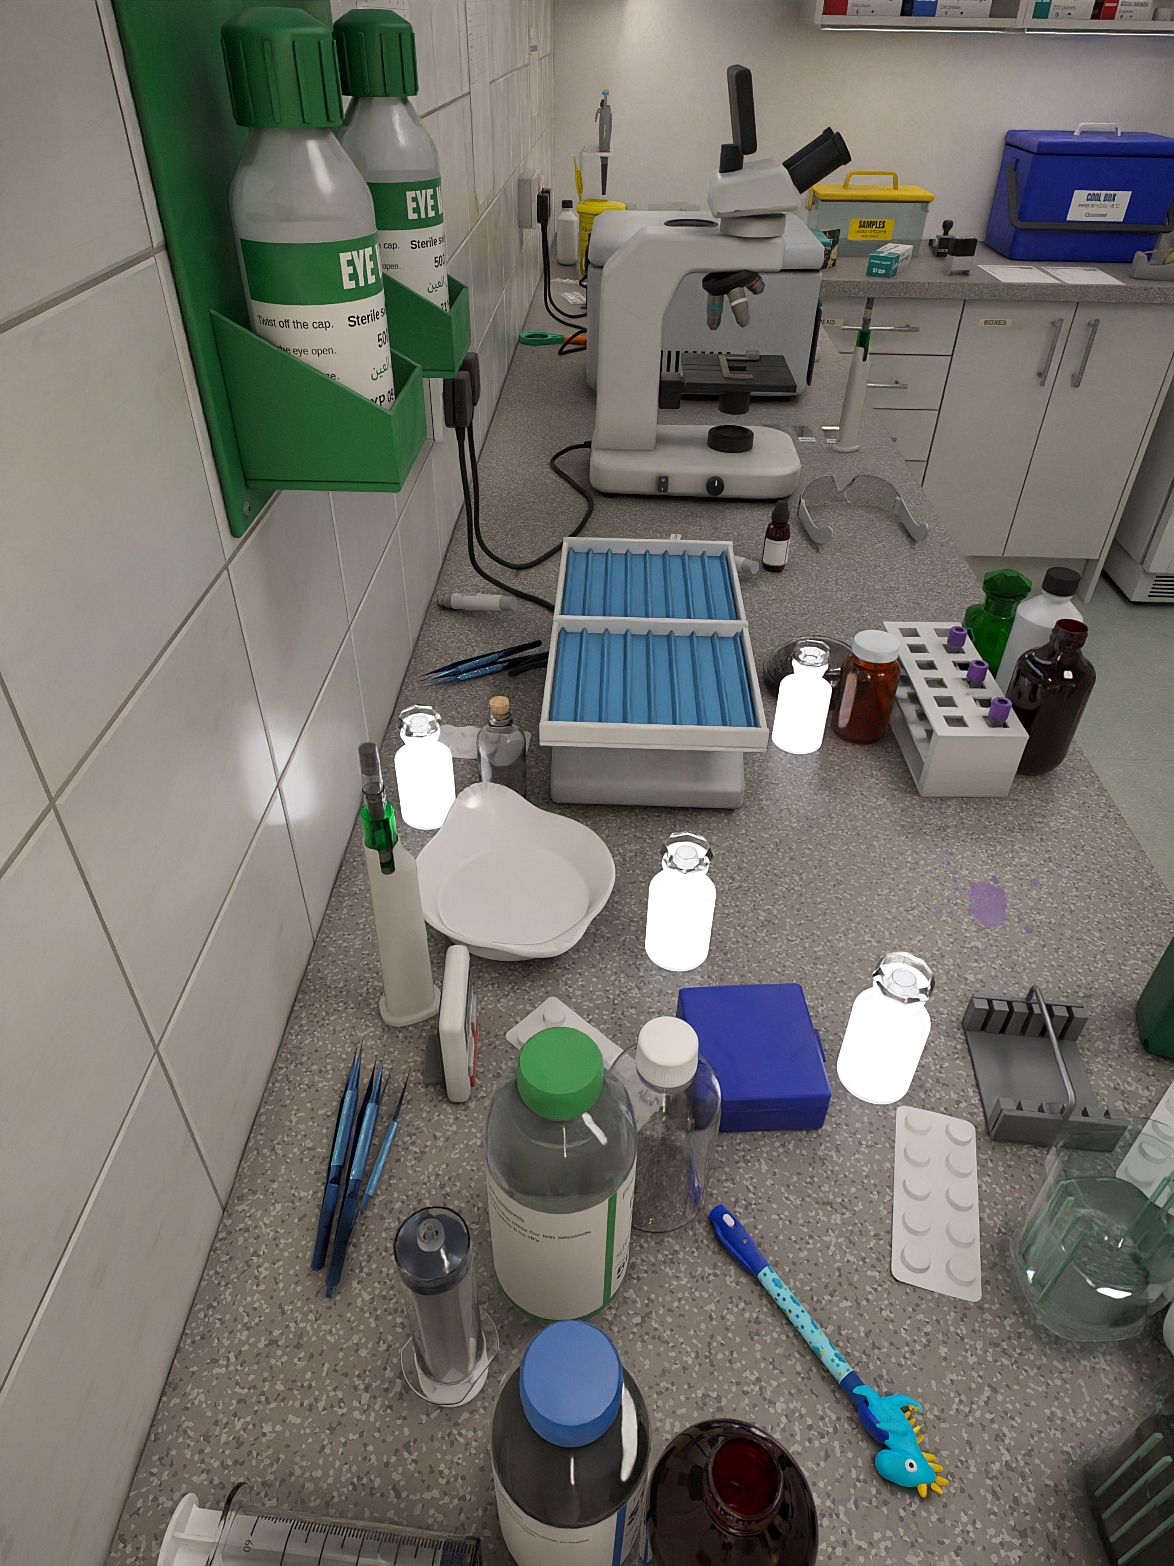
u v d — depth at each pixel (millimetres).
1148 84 2696
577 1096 398
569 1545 365
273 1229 534
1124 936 713
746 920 721
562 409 1641
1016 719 818
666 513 1306
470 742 882
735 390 1259
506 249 1732
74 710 377
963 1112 597
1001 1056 626
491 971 679
